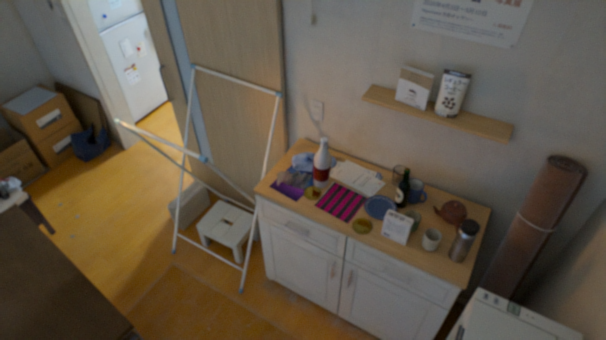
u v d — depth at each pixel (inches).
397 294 69.33
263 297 93.65
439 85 60.72
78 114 132.42
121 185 120.79
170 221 110.48
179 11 77.82
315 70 71.60
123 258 102.12
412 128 68.37
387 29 59.47
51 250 83.60
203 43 79.96
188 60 86.74
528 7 48.05
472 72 56.78
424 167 72.38
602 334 42.83
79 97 127.60
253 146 93.14
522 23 49.46
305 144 82.24
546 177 55.49
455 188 71.65
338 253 71.14
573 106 52.52
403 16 56.96
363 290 74.69
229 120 91.70
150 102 143.59
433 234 63.15
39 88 122.94
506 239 63.69
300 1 64.32
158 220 110.81
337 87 71.39
